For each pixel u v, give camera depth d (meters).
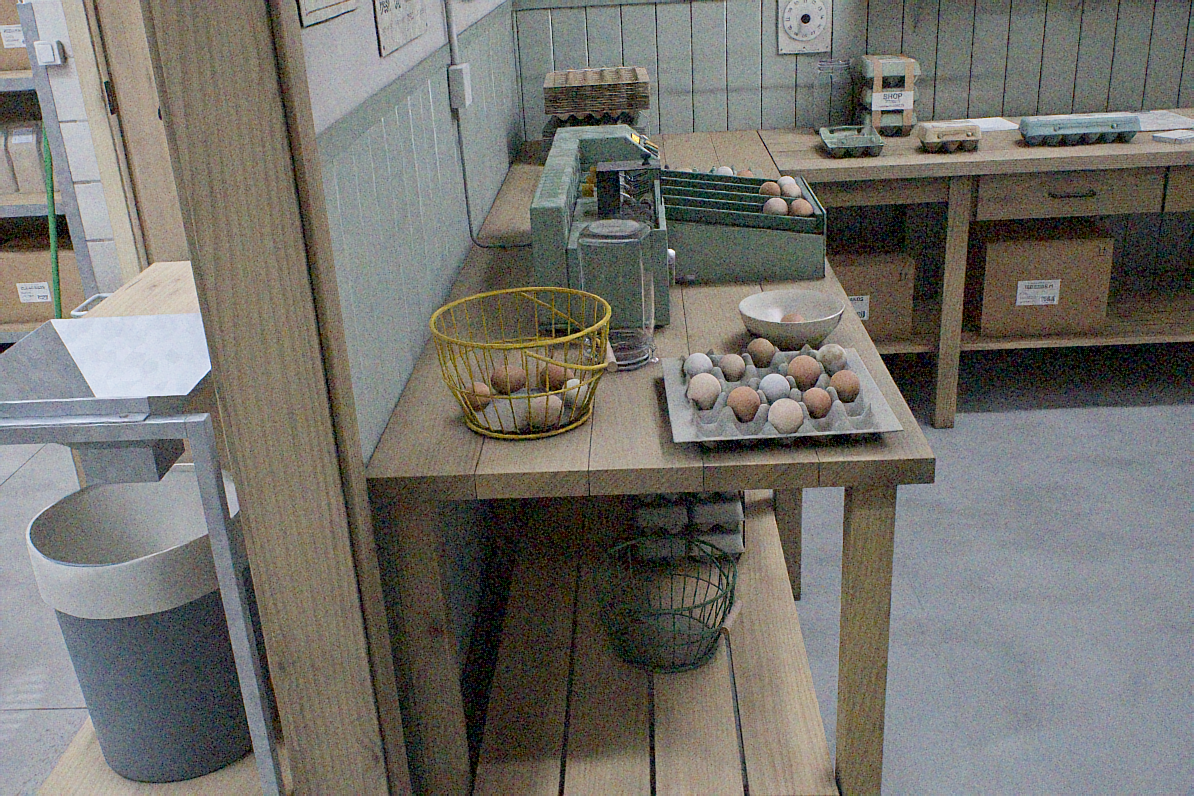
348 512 1.469
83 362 1.794
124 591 1.633
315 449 1.426
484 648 2.550
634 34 3.625
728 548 2.326
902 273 3.401
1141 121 3.467
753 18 3.594
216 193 1.305
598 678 2.030
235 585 1.575
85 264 3.968
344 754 1.609
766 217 2.183
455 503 2.276
